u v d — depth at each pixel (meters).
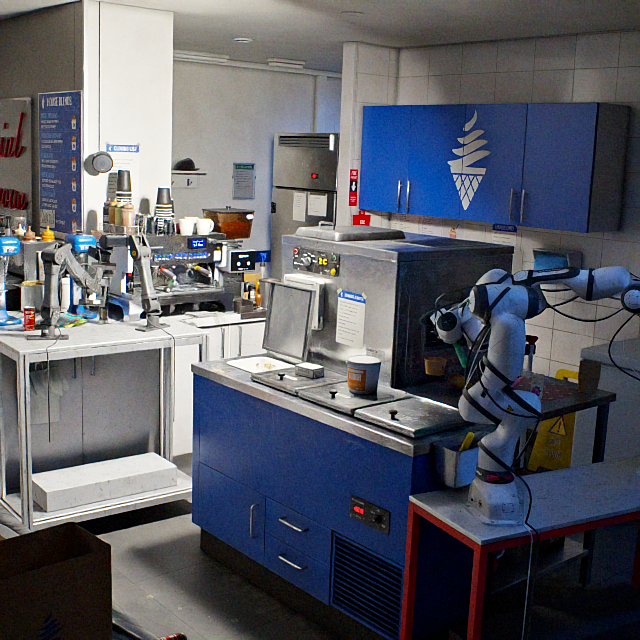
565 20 4.883
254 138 8.155
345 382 3.619
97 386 4.600
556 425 5.325
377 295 3.707
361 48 6.250
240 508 3.785
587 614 3.169
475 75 5.965
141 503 4.340
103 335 4.234
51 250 4.063
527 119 5.275
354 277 3.804
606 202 5.120
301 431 3.417
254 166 8.192
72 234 4.734
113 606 1.798
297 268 4.086
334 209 6.555
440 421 3.132
